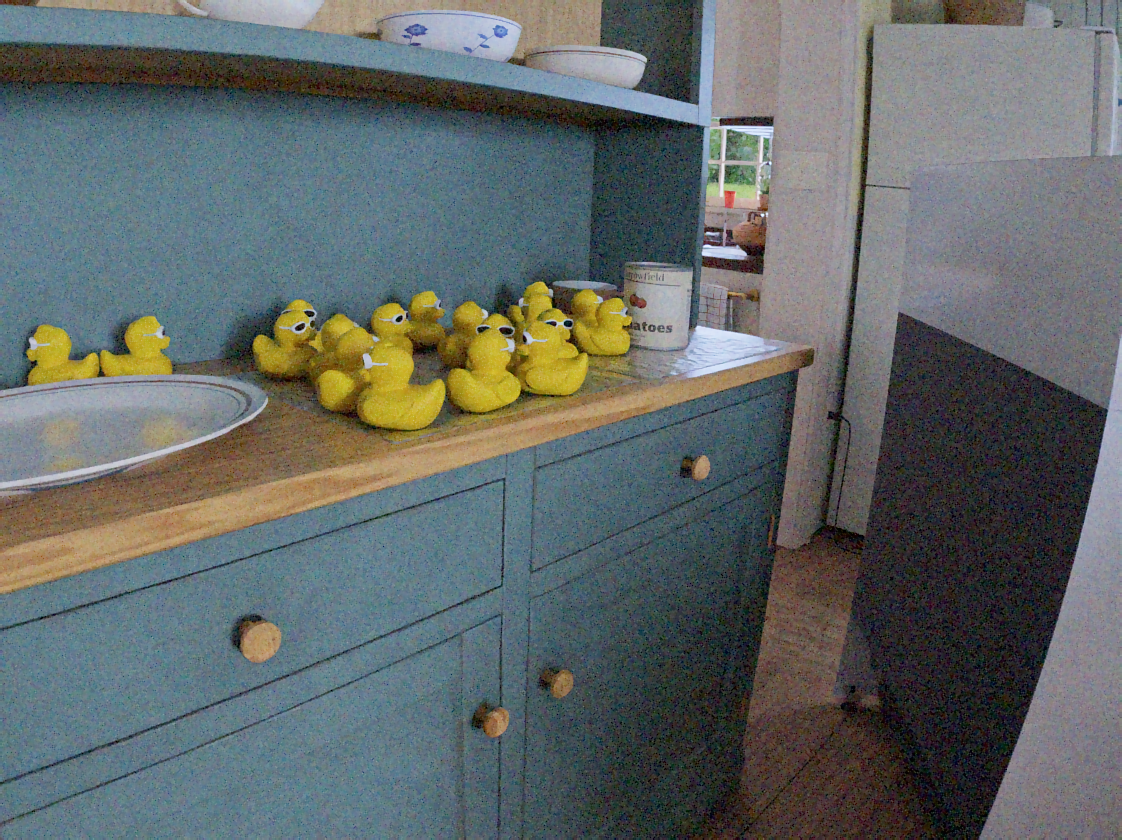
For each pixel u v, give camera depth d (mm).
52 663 470
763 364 1101
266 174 953
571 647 933
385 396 689
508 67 914
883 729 1619
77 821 495
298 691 636
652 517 1004
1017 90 1997
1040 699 858
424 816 790
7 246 734
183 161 867
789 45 2262
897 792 1412
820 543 2610
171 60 746
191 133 865
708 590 1164
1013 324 1008
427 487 703
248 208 945
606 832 1102
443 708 785
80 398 696
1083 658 840
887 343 2432
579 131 1364
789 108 2307
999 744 922
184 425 659
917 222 1395
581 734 986
